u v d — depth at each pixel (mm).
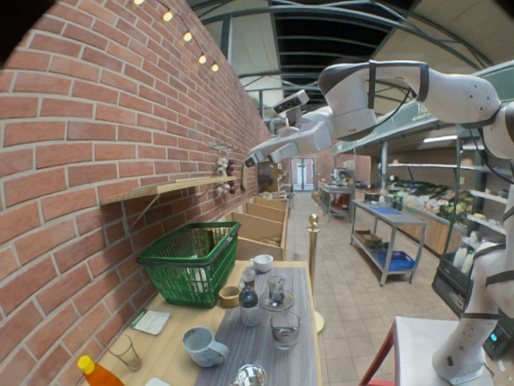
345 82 256
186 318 581
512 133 84
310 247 1194
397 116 2881
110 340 400
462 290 1118
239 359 434
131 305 548
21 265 125
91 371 187
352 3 863
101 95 291
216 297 657
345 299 1735
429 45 1208
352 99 277
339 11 970
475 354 218
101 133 355
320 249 2960
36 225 177
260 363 423
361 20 1298
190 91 841
